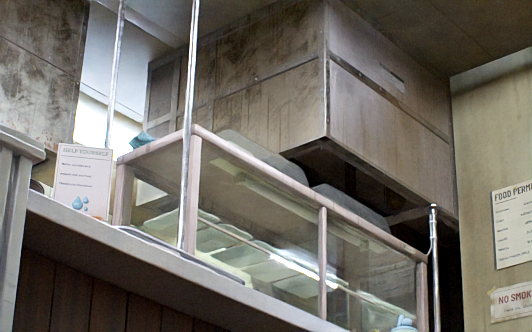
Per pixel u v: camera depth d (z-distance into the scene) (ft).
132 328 6.876
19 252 3.866
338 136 11.250
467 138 13.134
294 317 7.480
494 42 12.948
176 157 9.631
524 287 11.812
